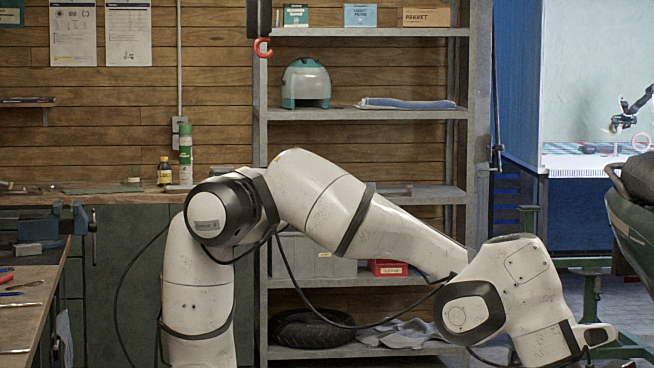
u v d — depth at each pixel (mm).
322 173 1843
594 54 8021
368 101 5954
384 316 6523
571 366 1699
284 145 6334
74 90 6162
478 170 6362
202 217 1856
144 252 5771
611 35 8014
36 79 6130
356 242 1824
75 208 4485
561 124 8061
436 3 6337
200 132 6269
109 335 5803
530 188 8255
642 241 3296
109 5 6120
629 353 5897
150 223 5757
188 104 6244
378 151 6401
